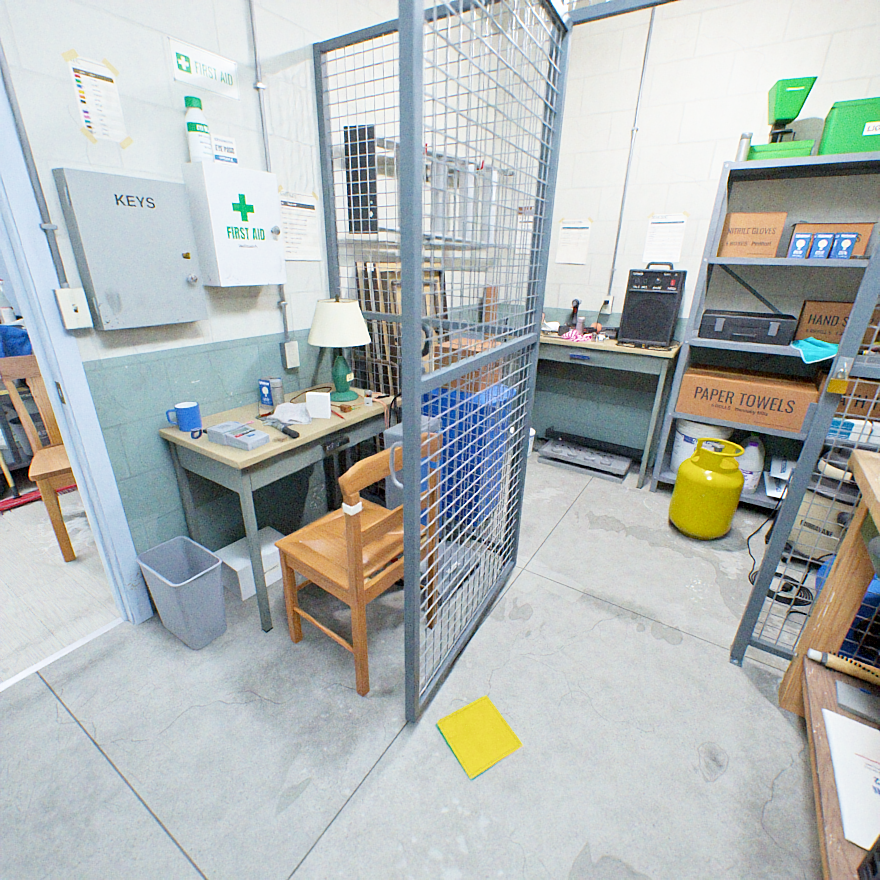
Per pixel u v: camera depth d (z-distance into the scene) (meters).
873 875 0.900
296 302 2.111
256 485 1.579
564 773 1.318
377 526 1.375
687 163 2.665
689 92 2.562
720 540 2.436
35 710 1.465
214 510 1.996
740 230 2.380
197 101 1.497
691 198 2.706
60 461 2.130
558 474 3.139
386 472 1.336
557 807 1.236
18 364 2.227
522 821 1.204
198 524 1.945
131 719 1.444
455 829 1.184
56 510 2.071
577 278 3.201
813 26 2.232
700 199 2.684
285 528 2.375
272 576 2.040
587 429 3.503
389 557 1.521
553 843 1.160
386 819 1.202
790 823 1.212
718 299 2.787
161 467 1.756
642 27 2.587
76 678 1.577
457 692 1.556
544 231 1.557
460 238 2.794
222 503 2.022
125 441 1.627
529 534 2.452
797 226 2.285
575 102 2.879
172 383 1.719
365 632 1.445
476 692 1.557
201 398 1.829
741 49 2.395
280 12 1.745
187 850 1.131
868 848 0.950
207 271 1.679
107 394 1.545
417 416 1.015
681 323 2.936
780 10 2.275
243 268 1.716
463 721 1.455
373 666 1.647
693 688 1.589
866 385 2.332
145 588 1.799
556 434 3.493
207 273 1.682
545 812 1.225
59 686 1.547
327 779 1.291
